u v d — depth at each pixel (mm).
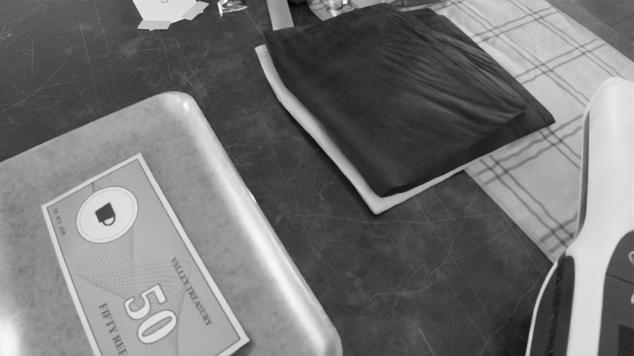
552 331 168
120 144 264
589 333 146
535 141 271
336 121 256
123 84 302
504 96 283
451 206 243
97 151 259
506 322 203
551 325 172
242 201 231
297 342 194
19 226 228
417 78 292
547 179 253
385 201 234
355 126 264
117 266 215
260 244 220
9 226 227
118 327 196
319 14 350
